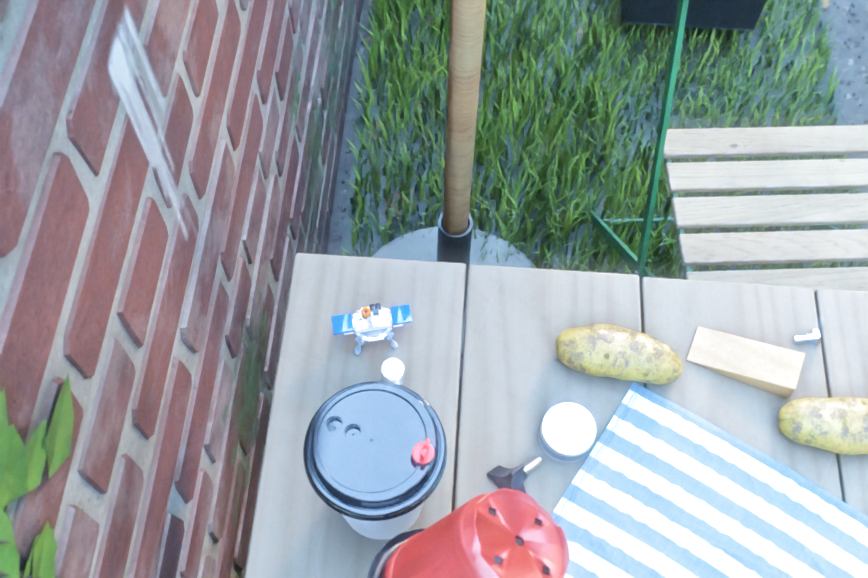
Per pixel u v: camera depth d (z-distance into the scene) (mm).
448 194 1267
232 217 974
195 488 907
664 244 1729
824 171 1250
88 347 612
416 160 1803
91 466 627
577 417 754
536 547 525
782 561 723
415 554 539
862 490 753
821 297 834
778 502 744
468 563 503
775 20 1983
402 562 547
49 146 540
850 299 834
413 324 811
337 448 617
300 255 840
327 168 1636
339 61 1700
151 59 696
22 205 502
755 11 1865
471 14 971
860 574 720
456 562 509
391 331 789
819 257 1189
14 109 487
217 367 949
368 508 610
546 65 1848
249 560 716
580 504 741
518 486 734
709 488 748
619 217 1722
